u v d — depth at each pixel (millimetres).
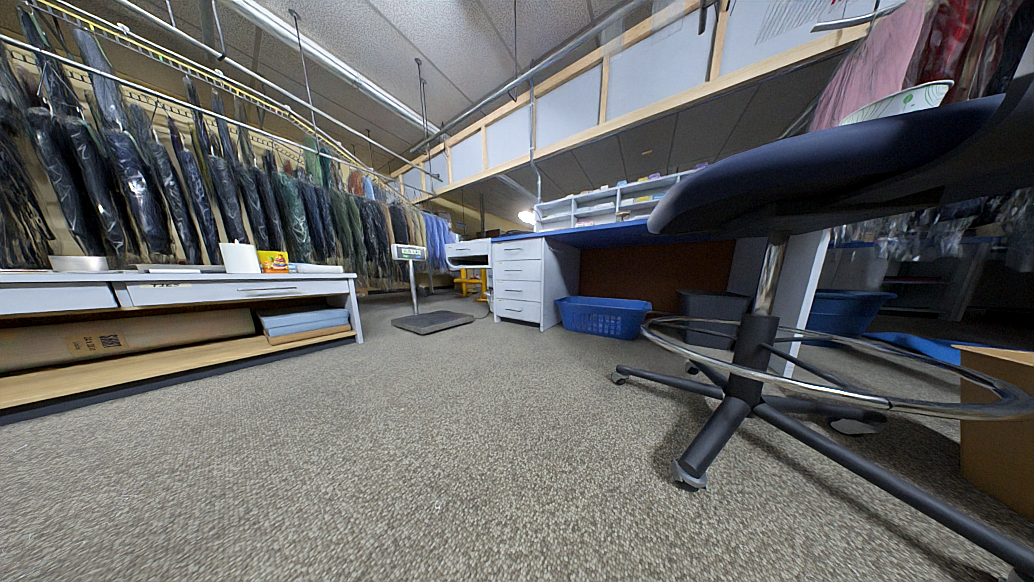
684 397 588
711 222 428
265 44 1425
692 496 327
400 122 2160
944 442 433
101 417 500
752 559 255
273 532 280
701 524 291
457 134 2119
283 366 773
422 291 2980
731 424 374
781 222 323
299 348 871
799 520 296
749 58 998
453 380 676
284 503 315
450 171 2289
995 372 320
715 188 280
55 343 607
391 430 461
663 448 416
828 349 964
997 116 152
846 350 953
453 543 269
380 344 1012
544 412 523
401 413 517
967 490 337
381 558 255
